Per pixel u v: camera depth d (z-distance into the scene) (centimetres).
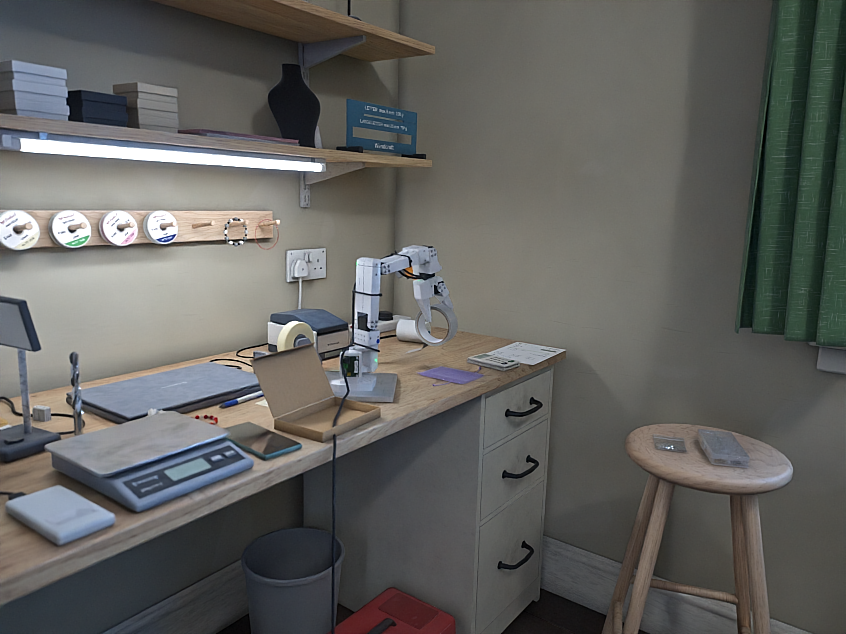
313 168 151.8
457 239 201.3
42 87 106.0
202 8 142.6
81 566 75.2
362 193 200.2
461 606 161.1
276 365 117.4
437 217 204.7
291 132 157.0
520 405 166.2
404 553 170.1
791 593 158.8
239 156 134.9
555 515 193.8
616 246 172.4
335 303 196.8
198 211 153.2
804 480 153.8
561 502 192.0
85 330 137.5
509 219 189.9
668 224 163.9
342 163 170.3
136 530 80.1
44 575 72.0
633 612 131.3
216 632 174.4
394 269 136.0
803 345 150.2
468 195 197.0
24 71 103.7
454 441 155.7
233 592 177.2
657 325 168.8
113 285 141.0
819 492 152.3
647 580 130.6
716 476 121.1
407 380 144.2
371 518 175.5
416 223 209.8
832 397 148.3
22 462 97.1
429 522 163.7
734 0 149.5
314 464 103.8
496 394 155.1
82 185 133.2
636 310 171.5
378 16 196.0
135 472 87.4
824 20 123.6
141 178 142.9
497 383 149.6
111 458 89.2
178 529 162.5
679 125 159.5
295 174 177.7
